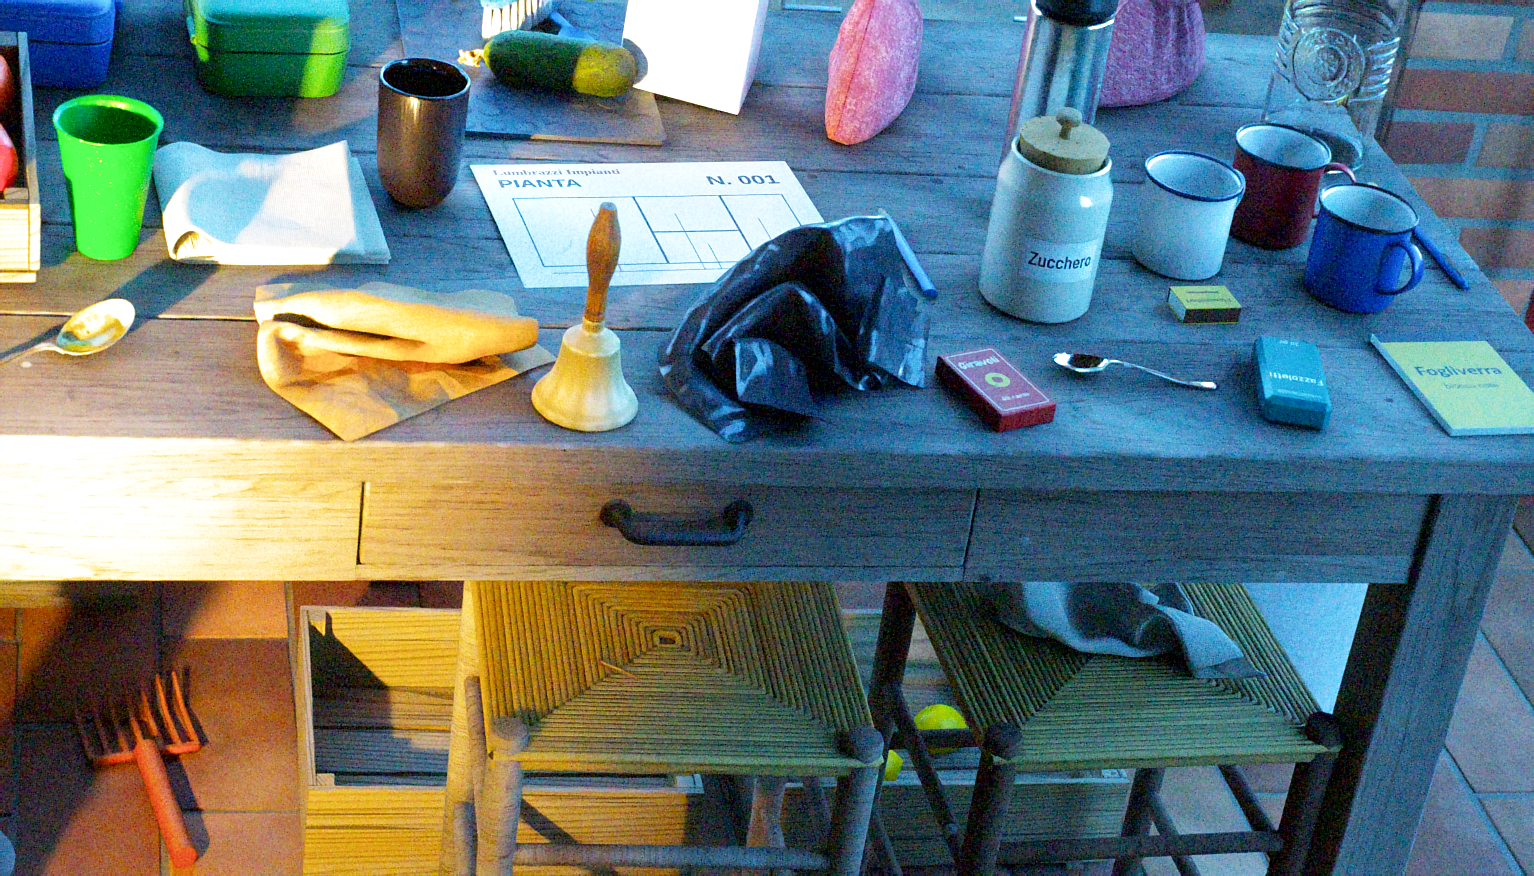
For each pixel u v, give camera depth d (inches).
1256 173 98.94
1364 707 97.28
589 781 117.02
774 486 86.81
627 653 96.03
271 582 126.47
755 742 92.88
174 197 89.61
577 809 110.62
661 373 86.73
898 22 102.90
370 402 82.32
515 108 100.33
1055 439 86.81
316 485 83.68
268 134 96.34
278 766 115.89
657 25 101.90
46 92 96.55
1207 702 98.54
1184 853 98.94
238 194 91.42
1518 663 135.58
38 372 81.70
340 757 116.02
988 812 95.45
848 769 93.26
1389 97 134.22
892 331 87.45
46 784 112.92
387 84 91.12
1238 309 94.68
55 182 91.34
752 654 96.98
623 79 101.19
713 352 85.73
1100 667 99.30
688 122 101.91
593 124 100.15
